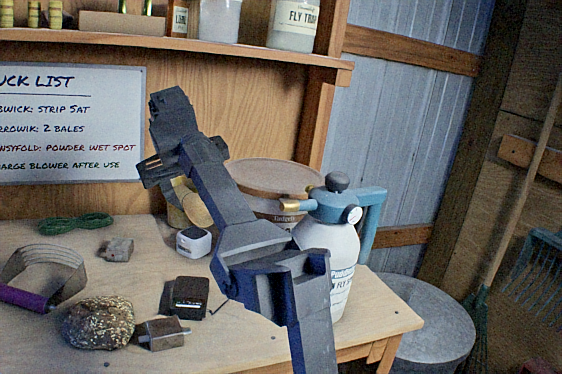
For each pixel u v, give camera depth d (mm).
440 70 1388
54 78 757
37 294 587
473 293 1477
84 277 661
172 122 496
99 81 797
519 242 1287
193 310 625
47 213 872
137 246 823
